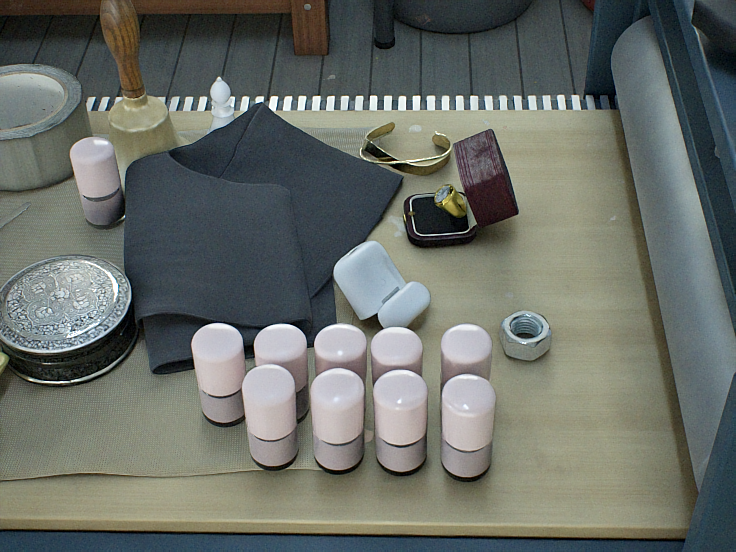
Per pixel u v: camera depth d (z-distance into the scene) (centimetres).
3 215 86.4
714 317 65.4
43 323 72.4
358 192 85.8
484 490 67.4
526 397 72.3
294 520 66.3
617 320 76.8
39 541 67.0
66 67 237.1
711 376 63.0
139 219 81.5
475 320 77.2
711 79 63.7
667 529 65.3
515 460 68.9
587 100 95.8
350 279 75.4
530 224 84.0
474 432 64.2
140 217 81.6
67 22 249.6
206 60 237.3
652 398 72.0
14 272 81.9
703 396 62.9
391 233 83.8
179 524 66.8
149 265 78.0
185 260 78.4
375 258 76.6
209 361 66.5
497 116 93.6
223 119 87.8
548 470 68.3
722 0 64.3
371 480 68.1
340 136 92.0
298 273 77.4
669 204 73.5
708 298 66.5
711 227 67.6
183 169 84.2
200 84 231.2
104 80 233.3
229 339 67.2
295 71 233.5
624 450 69.1
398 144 91.3
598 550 65.4
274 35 243.4
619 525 65.4
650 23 86.9
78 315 72.8
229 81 231.6
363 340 67.1
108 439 70.4
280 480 68.3
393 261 81.6
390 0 231.4
